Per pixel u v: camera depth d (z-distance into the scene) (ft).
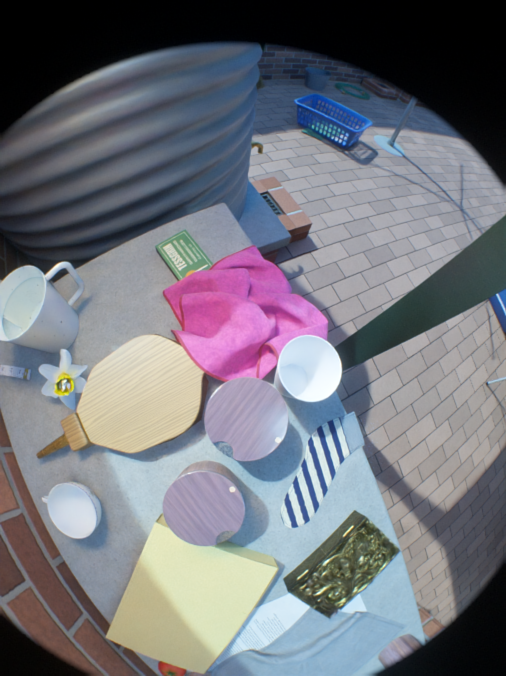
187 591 1.219
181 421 1.393
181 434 1.490
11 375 1.485
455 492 4.300
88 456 1.473
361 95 6.450
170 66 0.776
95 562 1.364
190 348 1.446
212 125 1.397
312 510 1.454
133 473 1.469
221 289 1.510
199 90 1.031
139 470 1.473
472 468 4.381
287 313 1.578
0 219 1.513
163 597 1.206
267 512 1.456
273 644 1.285
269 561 1.325
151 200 1.758
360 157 5.568
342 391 4.566
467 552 4.051
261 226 3.007
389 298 4.873
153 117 1.087
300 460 1.505
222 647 1.149
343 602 1.209
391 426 4.493
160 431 1.383
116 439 1.368
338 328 4.735
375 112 6.207
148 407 1.399
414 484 4.330
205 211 1.737
